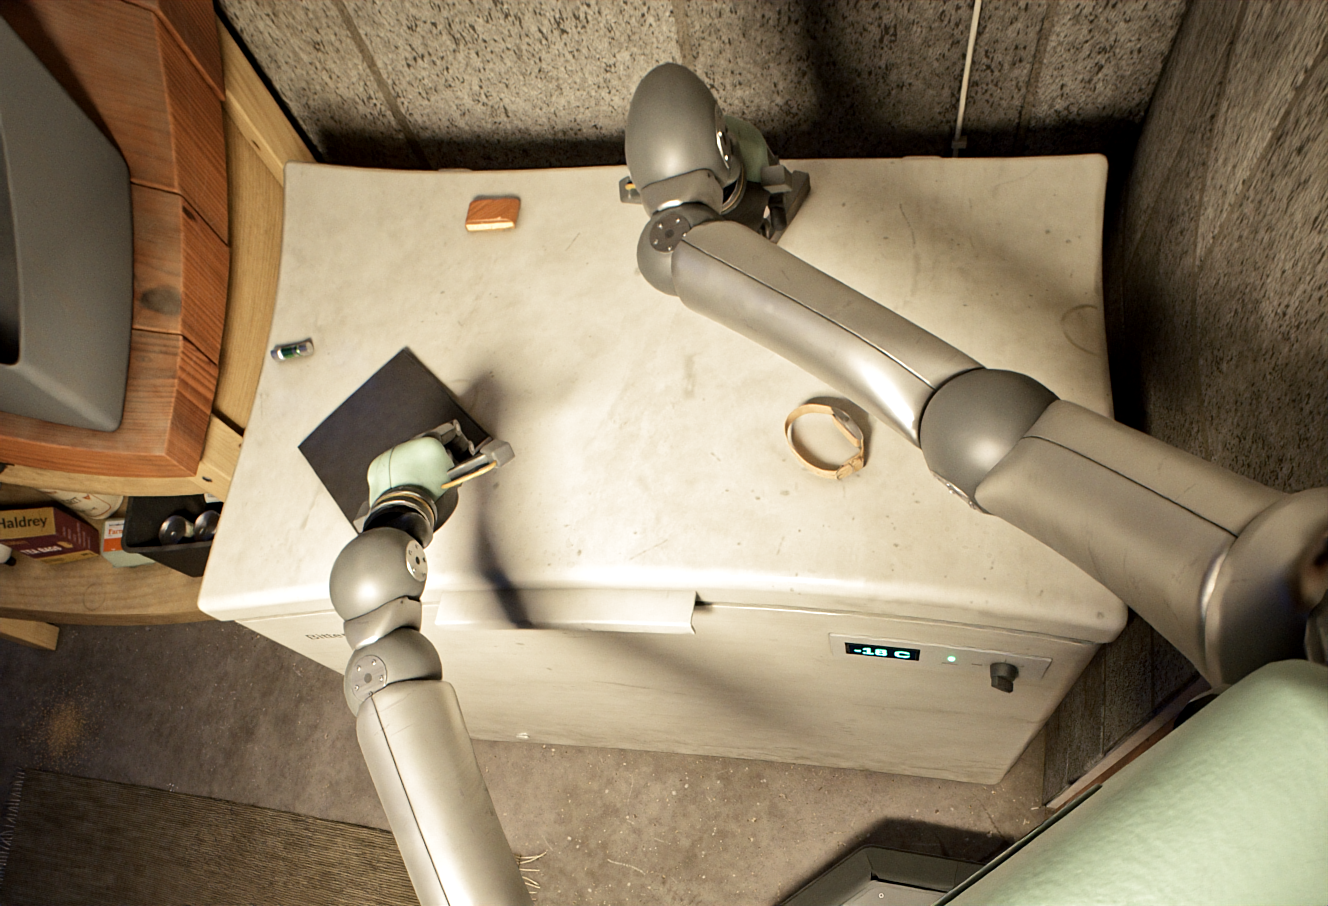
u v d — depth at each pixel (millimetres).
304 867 1652
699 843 1558
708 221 448
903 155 892
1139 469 304
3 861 1795
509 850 550
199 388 798
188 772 1725
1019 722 1038
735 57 815
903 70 808
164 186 786
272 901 1659
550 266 754
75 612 1526
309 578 757
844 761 1437
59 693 1808
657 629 742
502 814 1606
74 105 756
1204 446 616
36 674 1822
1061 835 138
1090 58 790
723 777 1561
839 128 868
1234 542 253
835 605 727
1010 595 674
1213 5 700
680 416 718
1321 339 410
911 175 712
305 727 1681
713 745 1431
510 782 1609
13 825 1799
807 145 893
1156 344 726
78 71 798
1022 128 848
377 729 511
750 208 550
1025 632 739
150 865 1721
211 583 778
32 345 708
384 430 750
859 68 810
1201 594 270
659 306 732
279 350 779
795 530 697
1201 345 597
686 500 710
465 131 929
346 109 940
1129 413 864
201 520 1365
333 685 1678
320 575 755
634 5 795
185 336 782
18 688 1825
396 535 510
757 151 529
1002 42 783
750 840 1548
